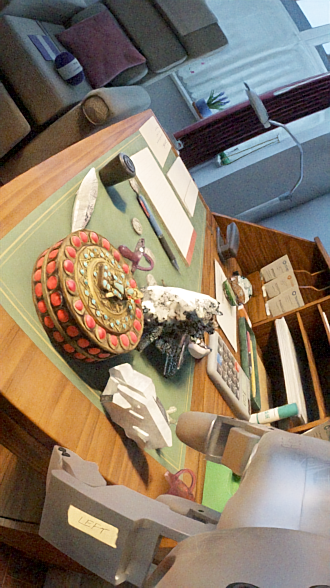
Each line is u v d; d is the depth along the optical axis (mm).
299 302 936
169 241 567
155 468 300
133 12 1159
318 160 1658
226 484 353
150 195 546
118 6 1139
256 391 704
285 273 984
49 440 214
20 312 228
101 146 457
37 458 237
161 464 311
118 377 268
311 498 68
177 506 172
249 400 591
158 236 520
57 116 1106
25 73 907
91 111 968
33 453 232
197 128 2028
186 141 2121
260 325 889
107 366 298
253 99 1232
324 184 1731
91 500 84
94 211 376
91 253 271
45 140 1066
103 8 1138
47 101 975
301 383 746
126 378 265
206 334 567
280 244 1031
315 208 1691
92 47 1135
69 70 994
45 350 238
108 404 266
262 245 1042
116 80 1341
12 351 209
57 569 751
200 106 2069
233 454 149
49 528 86
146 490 274
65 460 111
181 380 421
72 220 323
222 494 342
